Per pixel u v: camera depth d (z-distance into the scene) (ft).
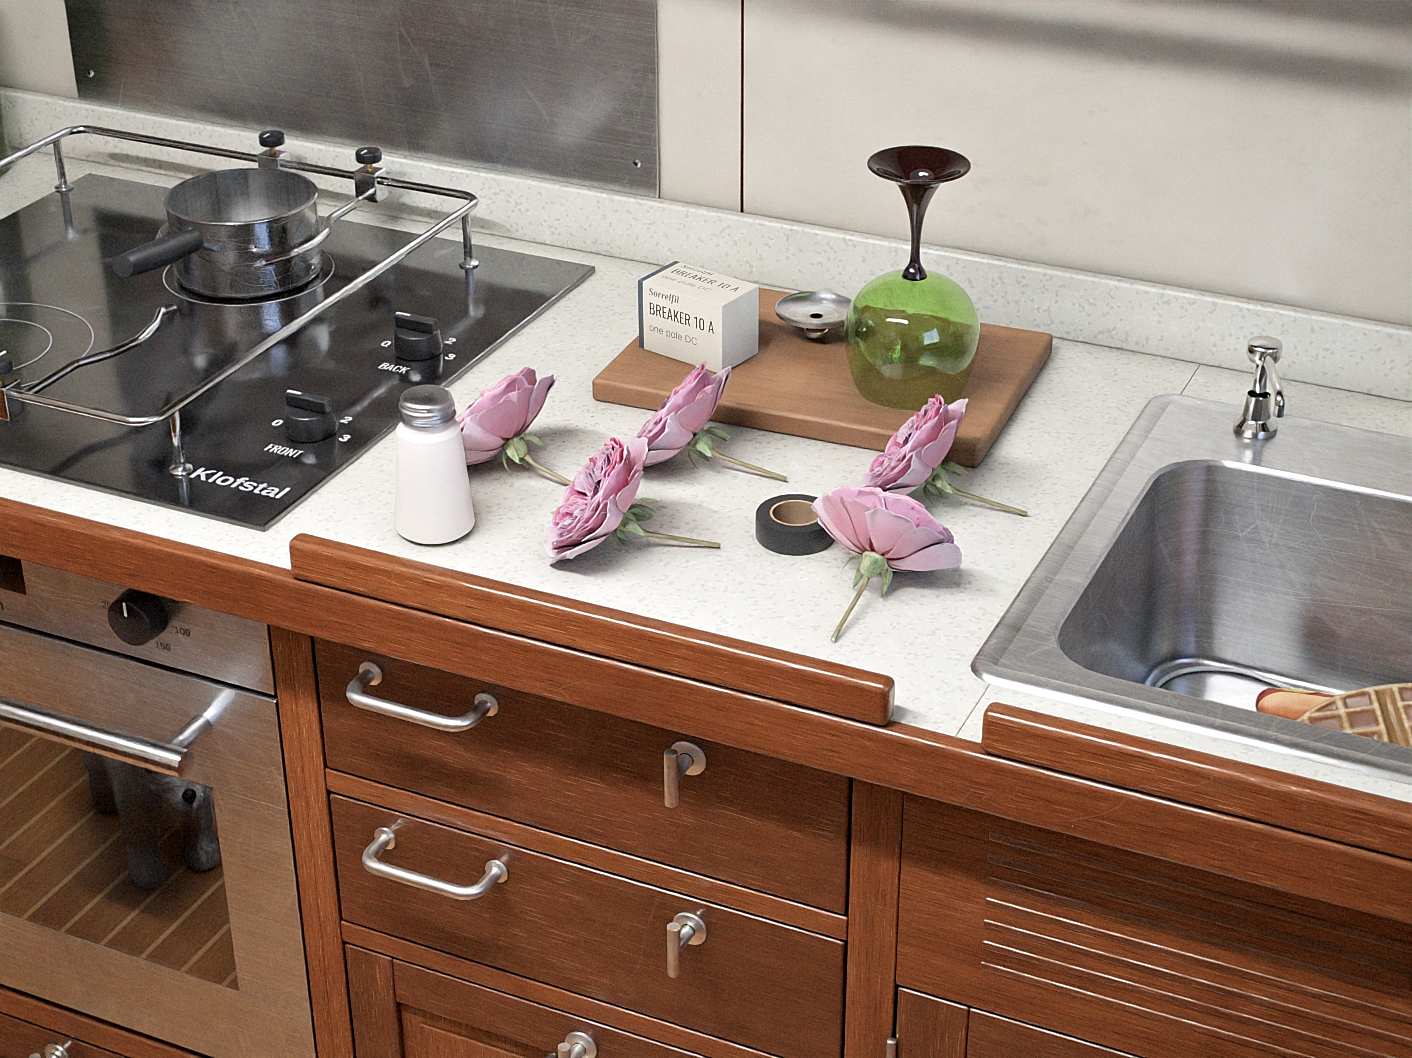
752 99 6.652
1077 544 5.517
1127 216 6.328
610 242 7.010
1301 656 5.989
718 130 6.743
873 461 5.734
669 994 5.668
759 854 5.341
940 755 4.819
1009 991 5.209
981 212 6.507
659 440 5.664
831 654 5.122
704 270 6.285
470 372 6.353
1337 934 4.770
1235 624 6.033
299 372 6.312
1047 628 5.196
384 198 7.294
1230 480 5.885
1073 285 6.429
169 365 6.352
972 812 5.027
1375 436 5.979
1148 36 6.079
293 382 6.259
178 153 7.564
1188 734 4.851
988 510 5.677
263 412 6.105
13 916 6.654
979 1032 5.301
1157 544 5.918
